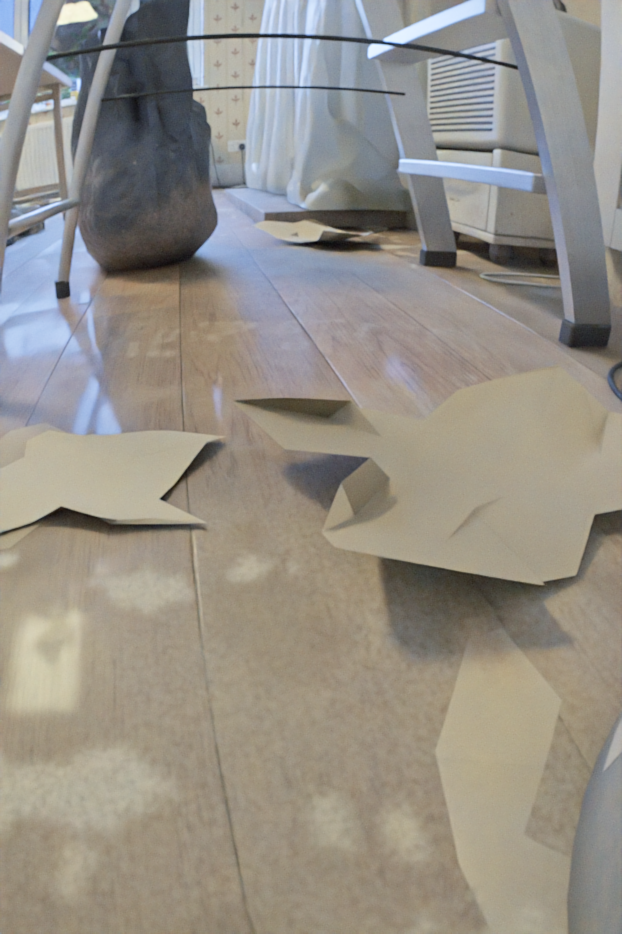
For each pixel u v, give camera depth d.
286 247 1.025
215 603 0.243
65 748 0.172
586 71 0.683
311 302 0.660
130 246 0.809
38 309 0.700
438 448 0.351
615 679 0.198
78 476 0.325
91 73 0.648
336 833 0.150
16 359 0.522
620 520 0.292
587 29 0.629
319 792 0.165
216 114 3.178
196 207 0.825
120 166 0.713
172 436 0.361
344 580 0.257
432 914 0.124
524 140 0.755
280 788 0.166
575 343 0.546
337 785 0.168
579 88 0.704
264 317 0.606
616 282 0.745
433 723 0.189
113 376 0.467
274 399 0.337
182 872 0.136
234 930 0.119
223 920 0.122
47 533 0.280
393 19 0.588
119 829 0.147
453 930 0.118
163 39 0.313
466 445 0.353
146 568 0.261
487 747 0.177
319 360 0.491
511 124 0.735
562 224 0.467
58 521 0.290
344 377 0.458
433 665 0.212
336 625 0.233
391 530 0.252
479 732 0.183
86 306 0.688
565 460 0.329
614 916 0.083
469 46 0.489
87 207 0.775
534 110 0.402
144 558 0.267
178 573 0.258
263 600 0.245
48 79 1.661
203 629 0.229
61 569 0.257
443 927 0.119
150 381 0.455
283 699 0.199
